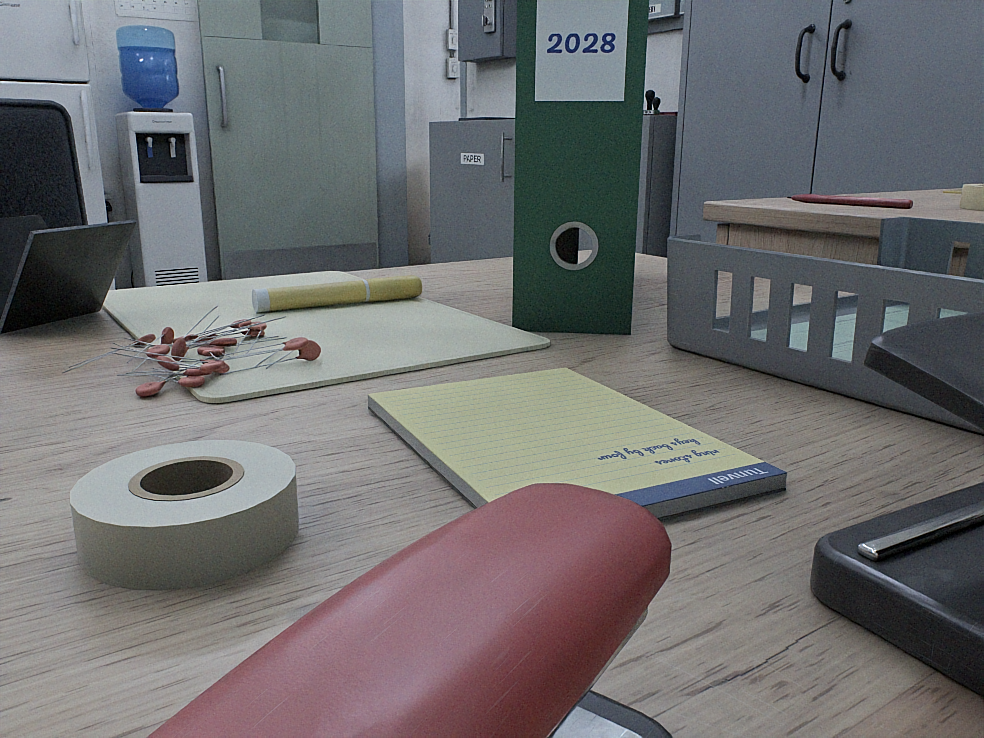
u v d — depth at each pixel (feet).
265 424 1.127
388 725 0.288
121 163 13.462
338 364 1.392
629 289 1.632
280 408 1.194
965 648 0.582
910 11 5.540
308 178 14.887
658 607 0.691
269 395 1.254
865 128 5.926
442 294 2.084
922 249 1.930
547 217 1.613
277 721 0.291
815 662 0.619
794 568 0.755
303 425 1.124
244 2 13.602
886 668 0.612
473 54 11.883
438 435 1.025
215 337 1.529
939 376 0.589
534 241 1.629
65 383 1.308
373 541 0.801
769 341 1.356
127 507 0.730
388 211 16.082
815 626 0.665
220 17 13.458
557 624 0.346
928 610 0.605
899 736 0.542
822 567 0.687
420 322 1.716
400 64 15.516
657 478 0.898
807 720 0.557
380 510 0.868
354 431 1.102
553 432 1.038
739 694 0.583
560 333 1.671
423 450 0.999
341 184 15.252
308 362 1.403
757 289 2.185
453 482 0.920
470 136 9.937
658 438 1.019
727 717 0.559
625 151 1.561
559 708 0.337
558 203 1.603
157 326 1.664
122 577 0.712
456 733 0.291
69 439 1.066
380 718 0.290
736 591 0.716
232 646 0.634
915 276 1.129
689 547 0.793
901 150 5.731
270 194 14.584
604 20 1.503
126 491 0.763
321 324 1.692
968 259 1.846
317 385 1.295
